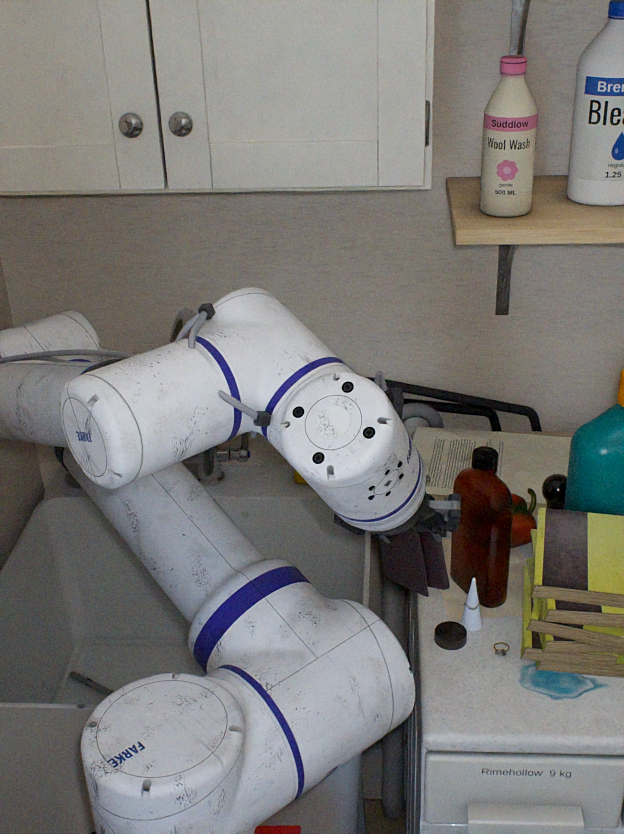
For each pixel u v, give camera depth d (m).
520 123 1.356
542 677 1.211
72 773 1.402
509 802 1.173
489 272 1.688
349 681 1.066
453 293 1.710
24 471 1.844
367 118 1.294
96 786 0.940
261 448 1.877
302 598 1.126
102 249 1.712
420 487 0.952
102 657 1.872
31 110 1.316
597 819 1.178
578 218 1.408
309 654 1.072
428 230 1.661
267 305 0.942
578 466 1.310
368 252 1.685
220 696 1.013
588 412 1.800
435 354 1.765
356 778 1.395
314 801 1.401
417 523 1.062
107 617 1.888
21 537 1.679
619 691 1.188
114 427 0.810
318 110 1.293
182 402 0.846
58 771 1.401
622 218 1.401
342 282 1.713
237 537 1.199
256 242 1.689
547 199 1.490
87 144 1.332
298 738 1.019
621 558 1.217
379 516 0.931
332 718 1.044
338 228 1.669
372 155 1.308
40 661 1.724
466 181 1.588
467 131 1.582
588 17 1.493
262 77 1.278
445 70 1.541
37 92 1.304
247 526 1.785
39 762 1.394
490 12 1.498
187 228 1.685
